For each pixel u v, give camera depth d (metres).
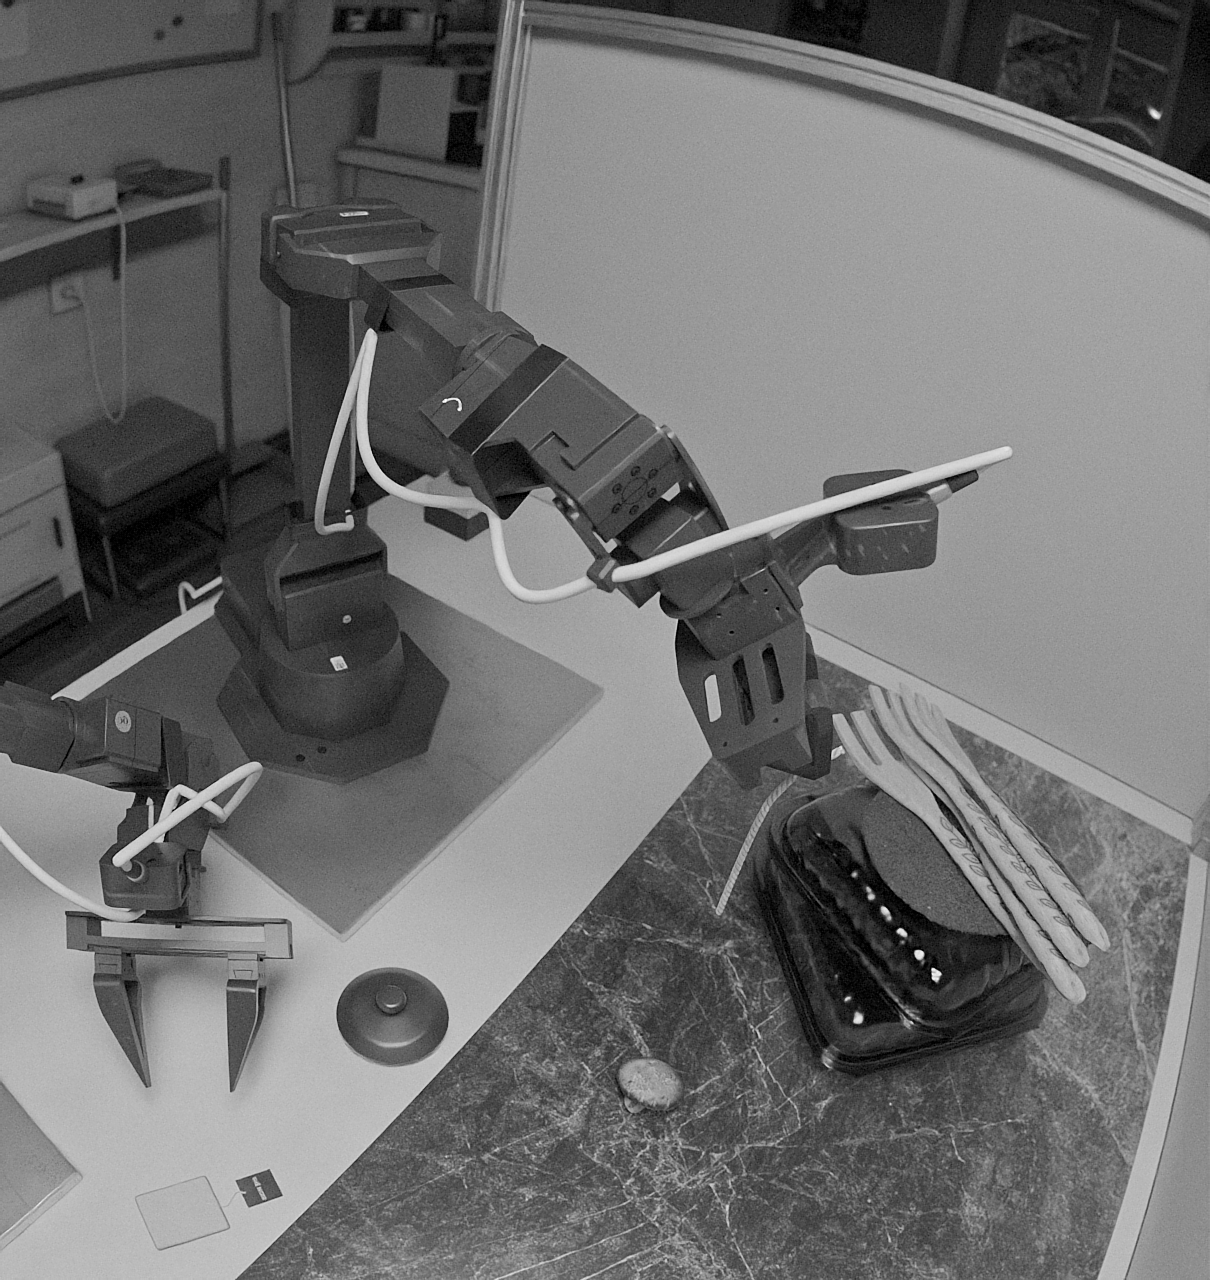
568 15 0.829
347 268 0.513
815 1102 0.601
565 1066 0.609
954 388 0.840
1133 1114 0.586
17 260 1.662
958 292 0.791
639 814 0.811
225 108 1.922
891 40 3.300
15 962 0.587
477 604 1.016
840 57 0.708
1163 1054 0.634
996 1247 0.501
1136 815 0.873
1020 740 0.950
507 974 0.668
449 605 0.986
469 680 0.899
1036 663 0.920
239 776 0.467
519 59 0.886
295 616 0.753
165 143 1.837
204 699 0.827
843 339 0.883
